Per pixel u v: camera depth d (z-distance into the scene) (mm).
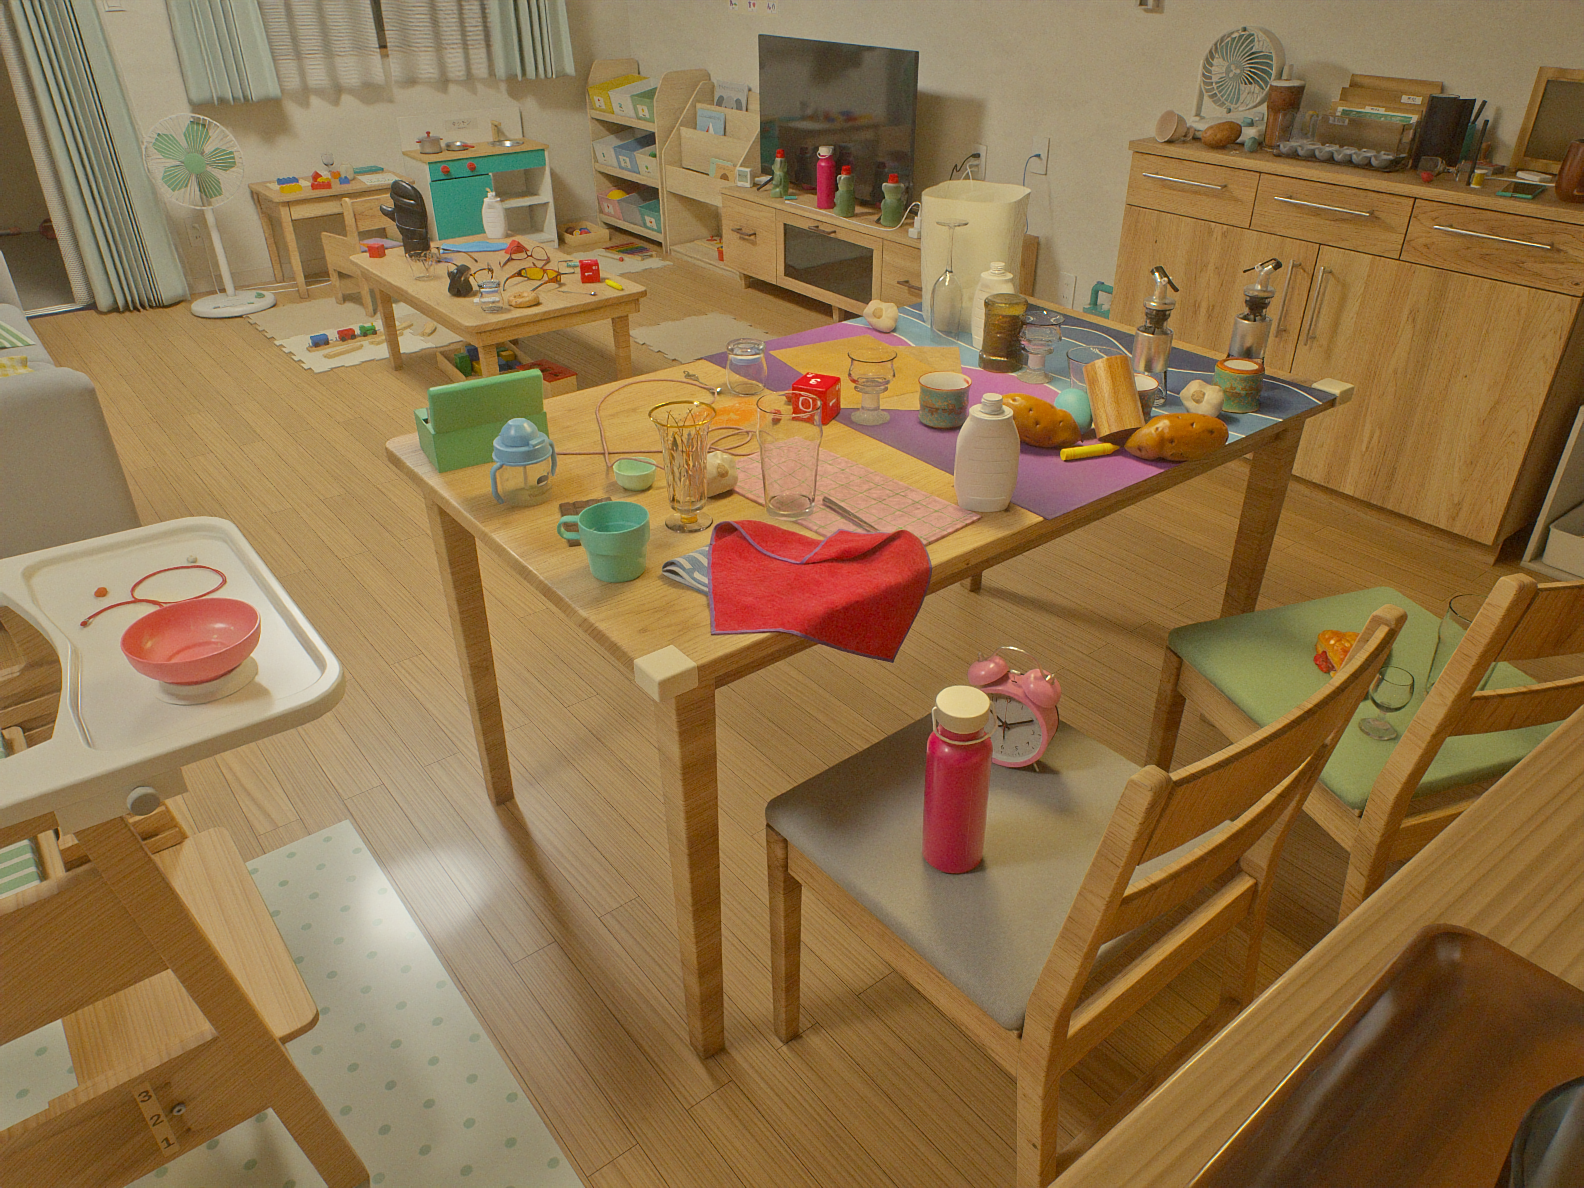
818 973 1697
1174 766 2111
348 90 4906
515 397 1584
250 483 3192
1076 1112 1498
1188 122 3397
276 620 1232
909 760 1451
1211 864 1059
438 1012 1636
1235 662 1645
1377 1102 314
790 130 4442
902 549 1350
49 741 1014
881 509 1477
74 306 4660
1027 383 1890
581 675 2372
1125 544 2866
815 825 1351
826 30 4491
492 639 2492
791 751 2153
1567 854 404
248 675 1131
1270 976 1690
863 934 1314
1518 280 2469
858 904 1300
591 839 1947
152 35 4394
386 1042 1592
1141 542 2875
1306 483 3082
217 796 2045
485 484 1556
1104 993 1181
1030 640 2483
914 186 4385
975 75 3975
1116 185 3666
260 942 1391
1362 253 2716
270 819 1992
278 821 1988
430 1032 1606
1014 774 1422
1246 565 2026
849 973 1697
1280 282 2903
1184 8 3292
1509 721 1291
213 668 1072
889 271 4033
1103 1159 305
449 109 5201
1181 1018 1626
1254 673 1619
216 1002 1170
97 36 4185
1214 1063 330
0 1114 1497
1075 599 2633
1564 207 2364
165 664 1050
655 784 2071
